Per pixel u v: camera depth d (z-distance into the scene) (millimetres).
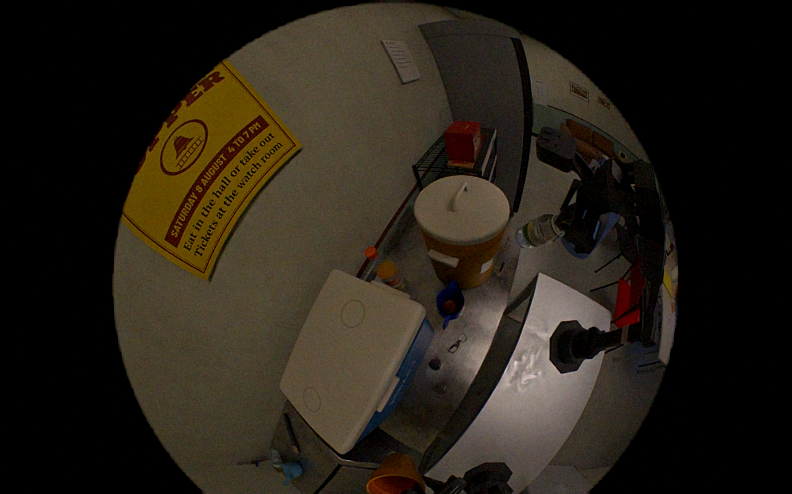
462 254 418
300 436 468
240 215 275
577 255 1043
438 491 152
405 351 343
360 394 317
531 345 469
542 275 535
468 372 530
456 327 609
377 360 335
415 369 556
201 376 226
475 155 562
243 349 369
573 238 120
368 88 336
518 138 713
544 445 269
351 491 372
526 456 281
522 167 915
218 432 231
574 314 424
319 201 453
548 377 393
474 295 627
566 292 467
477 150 568
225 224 240
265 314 422
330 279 468
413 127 618
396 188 723
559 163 92
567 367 364
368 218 658
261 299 399
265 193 307
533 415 358
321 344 398
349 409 309
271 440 496
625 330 124
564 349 370
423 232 442
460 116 805
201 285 229
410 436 494
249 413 390
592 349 243
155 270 95
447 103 727
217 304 279
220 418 261
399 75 359
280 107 199
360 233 655
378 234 749
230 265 293
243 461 297
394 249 847
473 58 274
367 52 198
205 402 219
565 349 364
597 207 88
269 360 464
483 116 711
